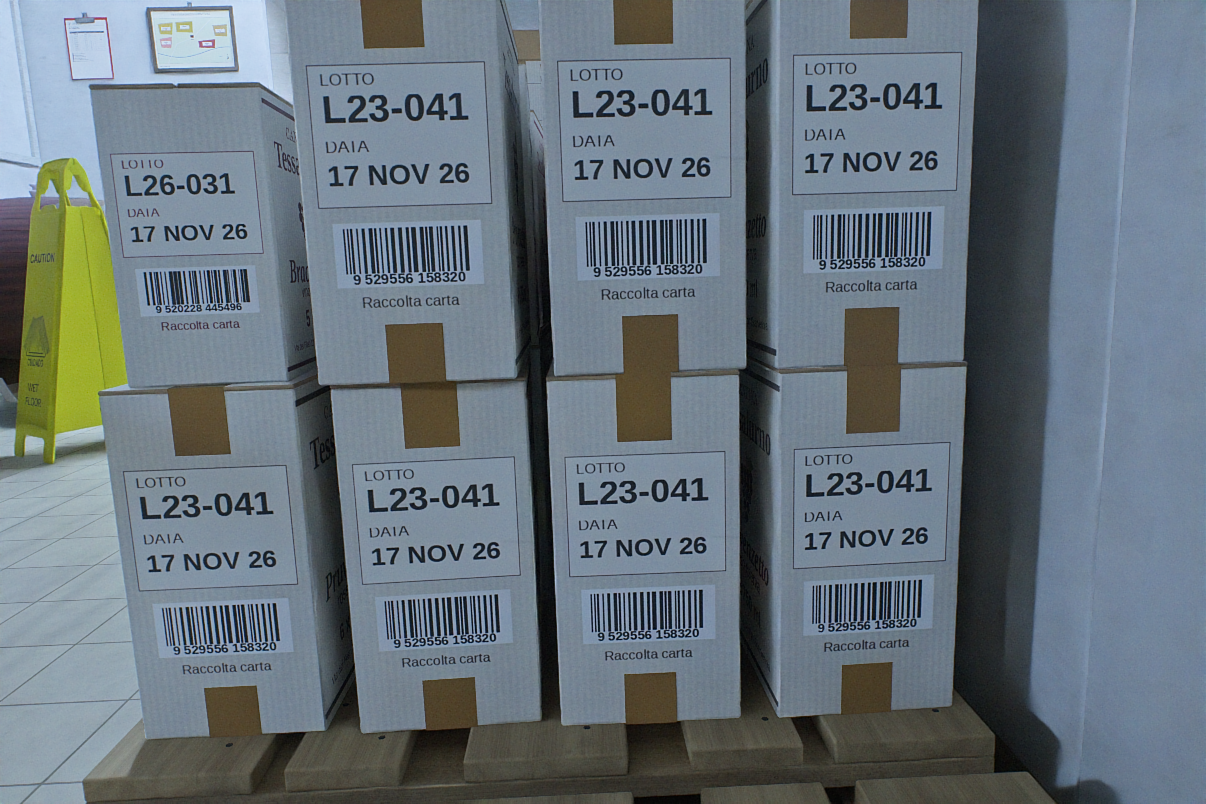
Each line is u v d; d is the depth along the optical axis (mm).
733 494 710
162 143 669
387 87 640
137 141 667
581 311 679
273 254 690
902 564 727
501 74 643
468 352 677
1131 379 635
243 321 697
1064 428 726
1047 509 757
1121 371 646
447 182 653
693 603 726
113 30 4315
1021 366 793
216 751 721
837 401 698
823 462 707
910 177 672
